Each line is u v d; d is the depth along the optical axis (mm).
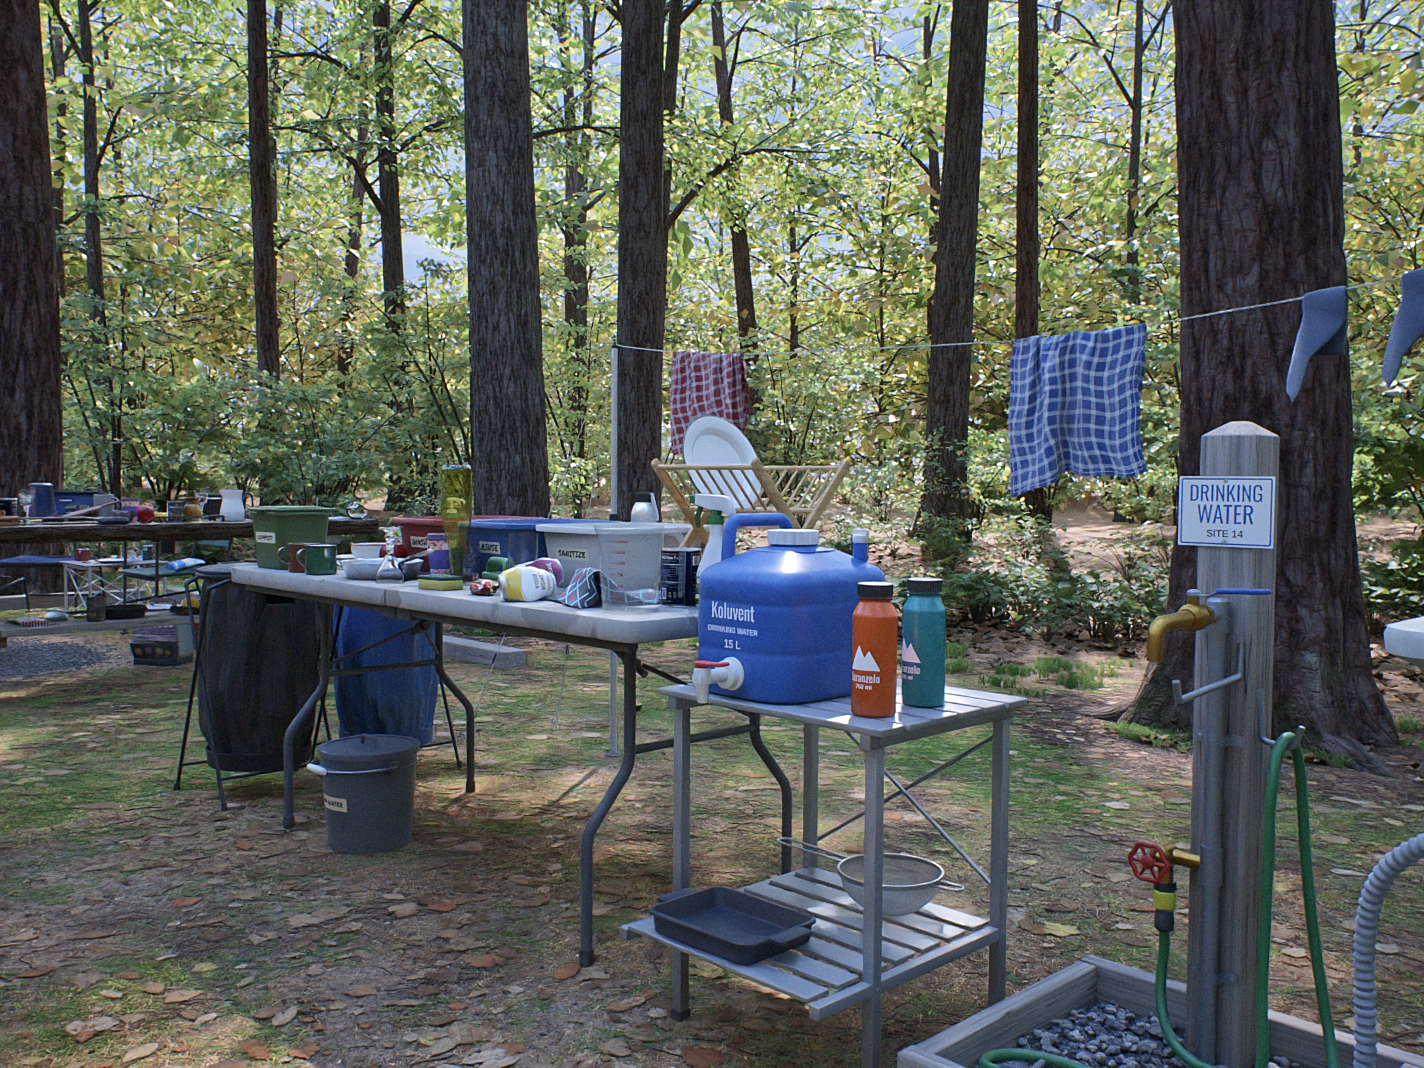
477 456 8095
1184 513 1993
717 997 2400
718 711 5345
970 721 2122
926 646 2094
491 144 7965
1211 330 4770
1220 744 1940
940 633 2101
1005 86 34643
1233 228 4684
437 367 16147
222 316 40637
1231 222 4689
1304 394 4624
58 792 3916
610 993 2413
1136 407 3004
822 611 2142
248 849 3329
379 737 3507
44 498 5696
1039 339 3187
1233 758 1951
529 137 8107
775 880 2444
